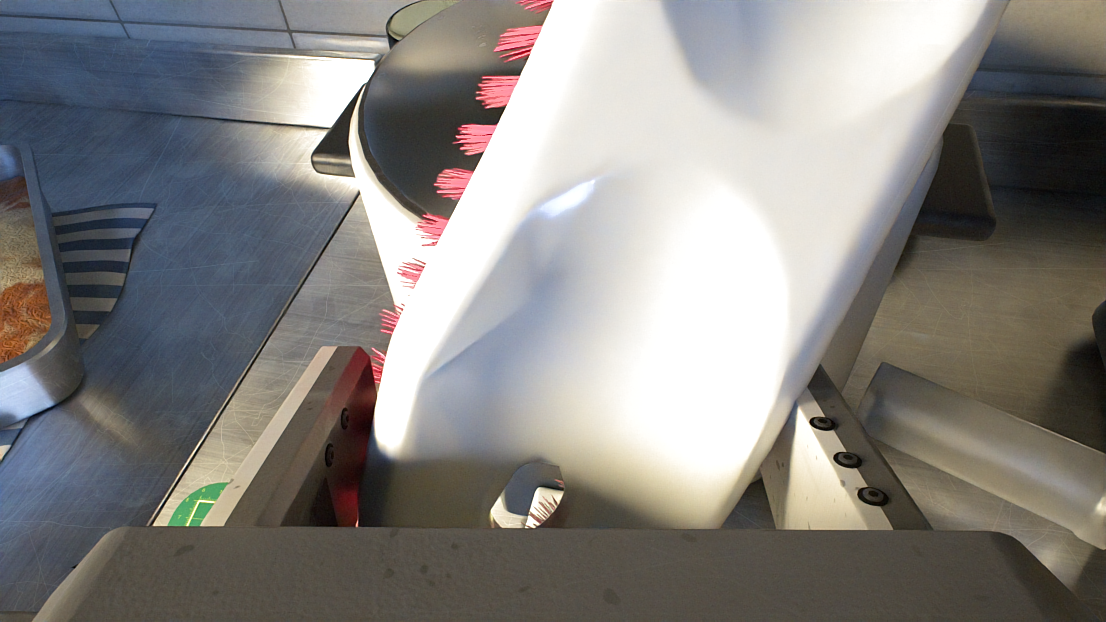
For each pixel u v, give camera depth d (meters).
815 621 0.063
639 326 0.113
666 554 0.069
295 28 0.722
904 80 0.102
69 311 0.599
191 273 0.646
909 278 0.578
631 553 0.070
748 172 0.103
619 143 0.101
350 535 0.073
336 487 0.115
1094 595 0.409
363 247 0.652
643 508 0.117
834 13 0.105
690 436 0.114
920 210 0.365
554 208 0.102
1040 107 0.581
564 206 0.103
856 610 0.063
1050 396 0.497
